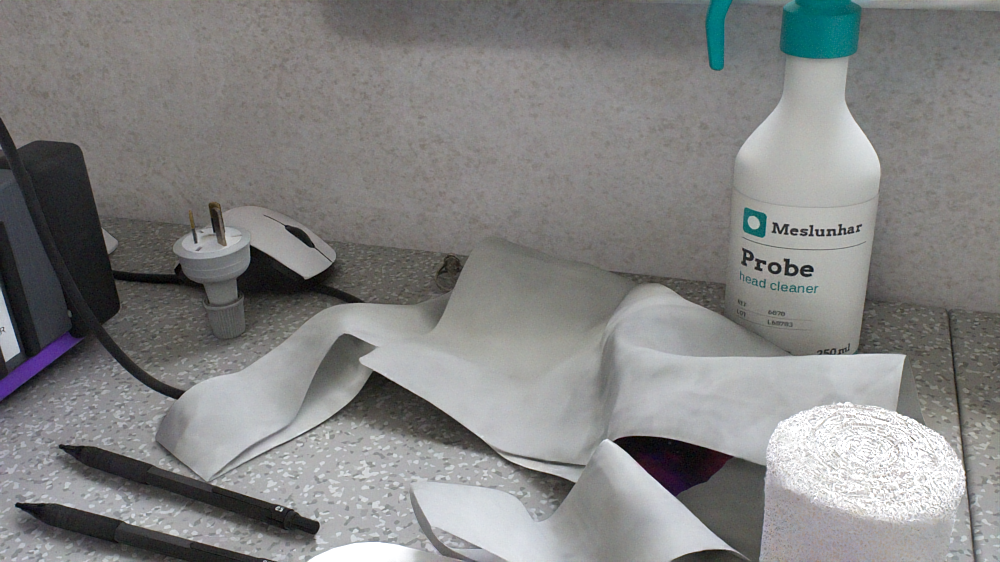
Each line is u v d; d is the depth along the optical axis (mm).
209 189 673
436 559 337
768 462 315
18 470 442
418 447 443
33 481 435
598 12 533
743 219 442
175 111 653
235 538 396
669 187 564
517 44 556
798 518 303
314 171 638
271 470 433
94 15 640
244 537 396
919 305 531
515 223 607
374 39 583
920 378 471
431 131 598
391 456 438
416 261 608
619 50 538
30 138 705
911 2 393
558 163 580
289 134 632
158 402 485
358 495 416
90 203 507
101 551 393
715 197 558
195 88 640
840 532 294
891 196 526
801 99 418
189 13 616
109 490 427
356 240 652
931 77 493
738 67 522
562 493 410
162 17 624
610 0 480
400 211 631
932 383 467
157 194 690
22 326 476
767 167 425
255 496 418
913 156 513
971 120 496
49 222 485
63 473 439
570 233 598
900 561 294
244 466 437
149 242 651
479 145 592
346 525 400
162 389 467
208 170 666
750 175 432
